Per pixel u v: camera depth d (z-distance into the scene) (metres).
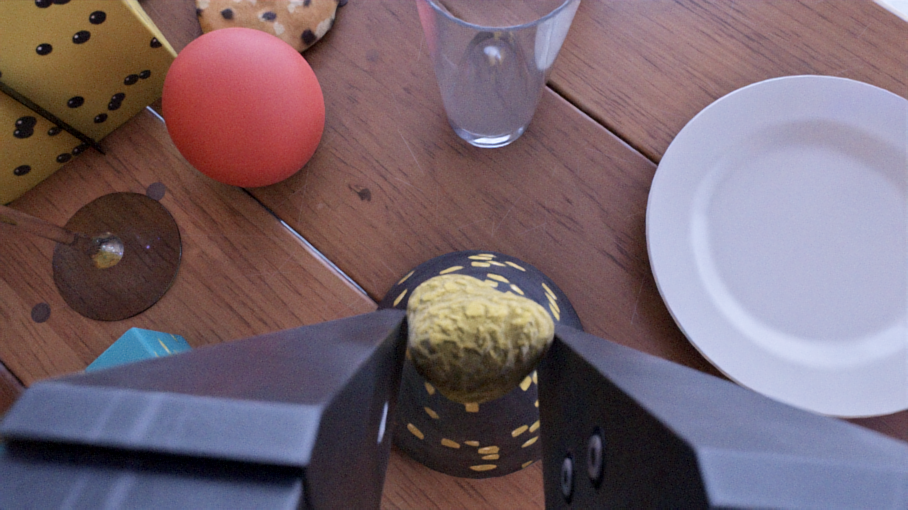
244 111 0.250
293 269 0.305
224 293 0.304
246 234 0.310
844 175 0.291
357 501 0.078
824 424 0.060
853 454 0.050
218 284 0.305
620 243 0.298
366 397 0.078
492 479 0.278
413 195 0.309
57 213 0.319
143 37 0.289
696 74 0.314
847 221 0.286
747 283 0.283
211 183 0.317
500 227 0.303
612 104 0.313
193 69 0.250
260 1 0.325
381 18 0.332
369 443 0.085
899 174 0.287
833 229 0.286
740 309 0.280
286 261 0.306
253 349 0.073
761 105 0.291
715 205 0.292
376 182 0.312
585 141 0.310
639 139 0.308
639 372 0.082
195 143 0.257
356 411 0.070
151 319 0.304
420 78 0.323
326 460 0.054
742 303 0.281
